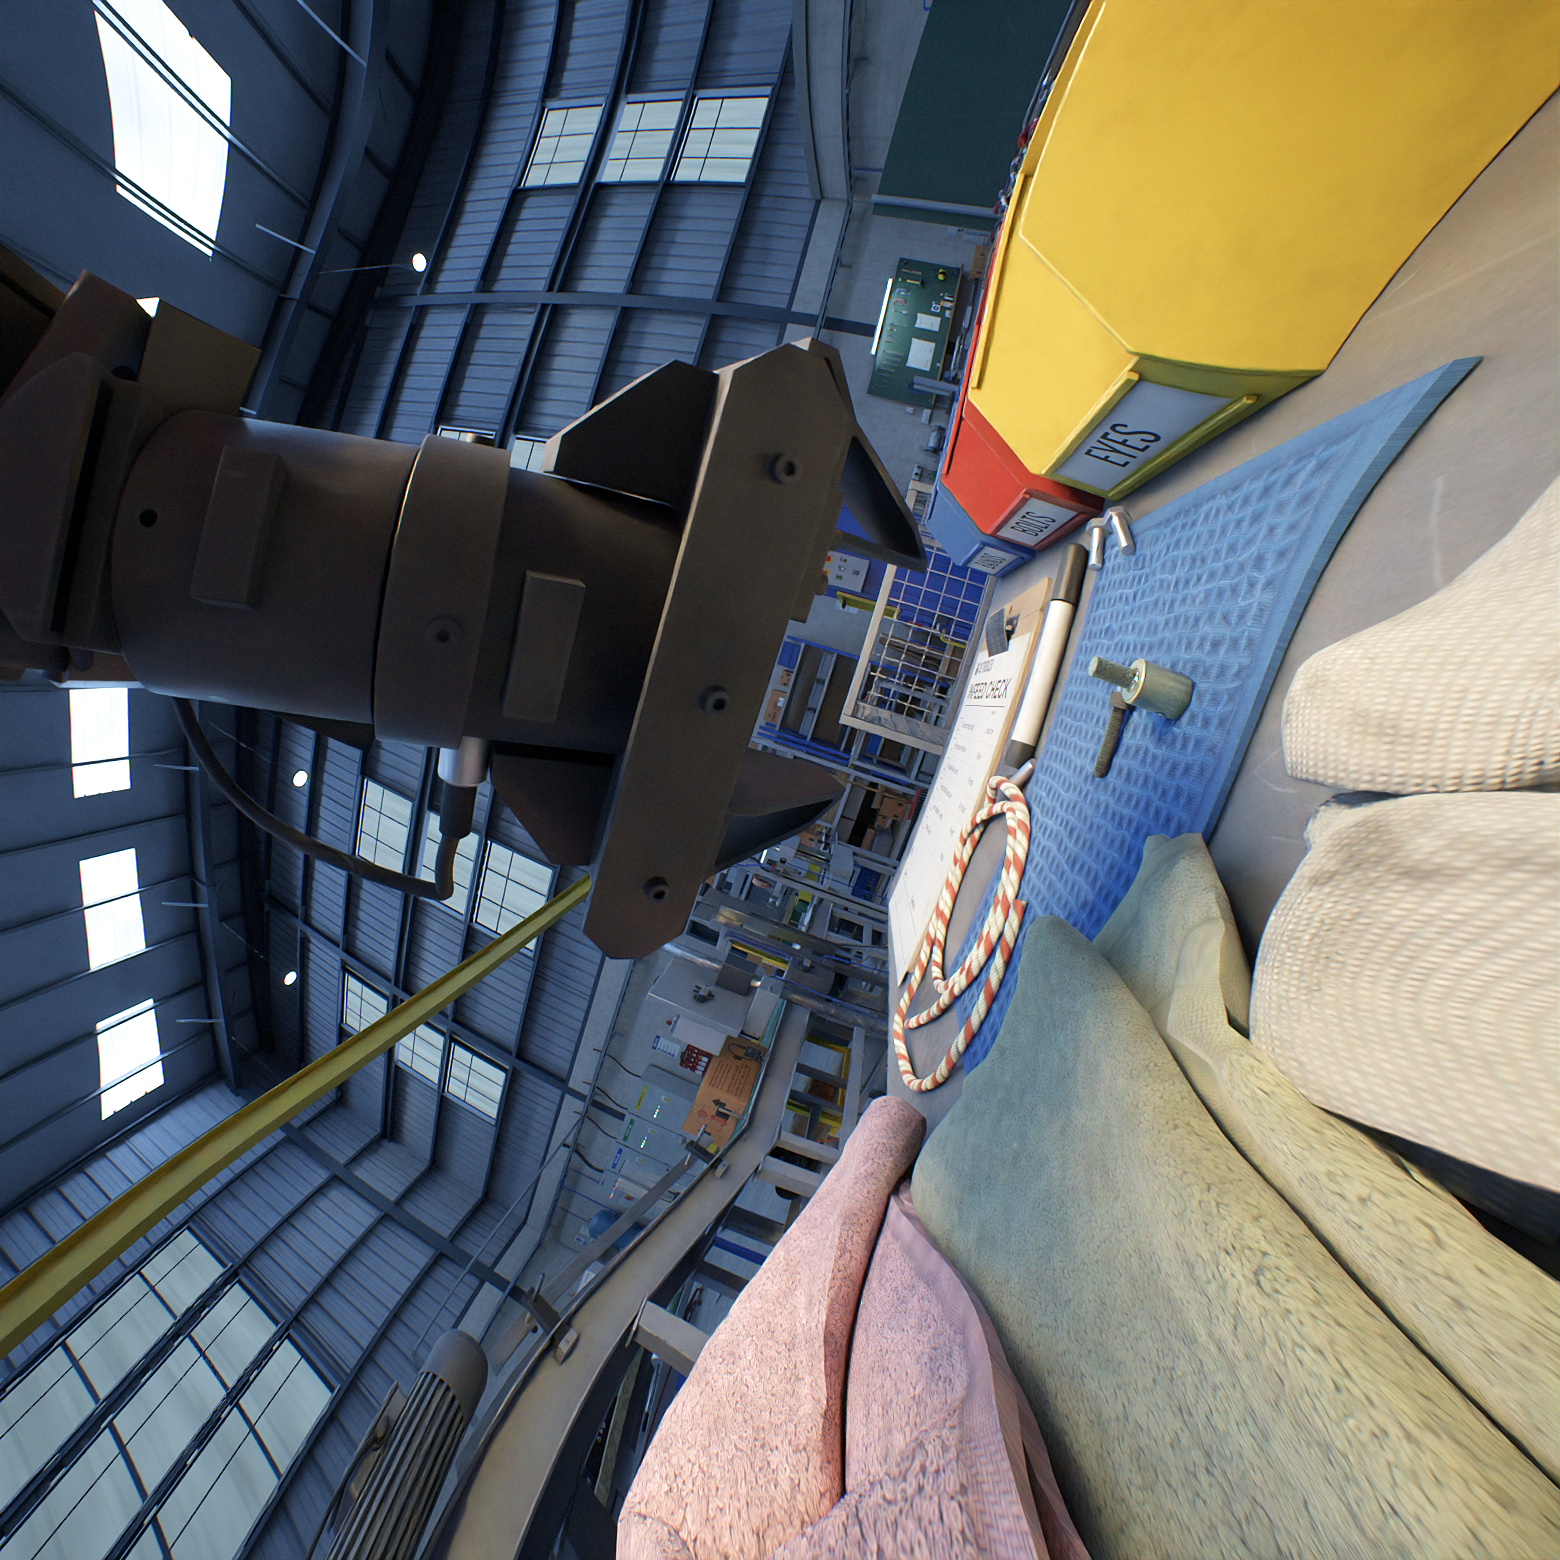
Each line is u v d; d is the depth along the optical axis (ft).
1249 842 0.387
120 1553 21.740
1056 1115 0.424
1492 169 0.437
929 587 12.569
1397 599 0.337
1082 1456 0.315
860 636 24.247
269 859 38.839
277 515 0.274
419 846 33.212
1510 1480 0.198
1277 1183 0.268
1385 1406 0.204
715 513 0.282
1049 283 0.907
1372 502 0.377
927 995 1.194
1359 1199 0.213
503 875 31.877
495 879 32.121
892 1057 1.237
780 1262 0.667
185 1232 28.076
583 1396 2.995
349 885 35.967
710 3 23.087
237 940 39.264
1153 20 0.490
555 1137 32.108
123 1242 5.072
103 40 20.335
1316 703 0.285
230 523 0.251
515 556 0.322
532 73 27.168
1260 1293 0.227
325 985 38.492
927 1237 0.507
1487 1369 0.196
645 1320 3.414
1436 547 0.331
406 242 31.007
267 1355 24.960
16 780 24.620
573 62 26.278
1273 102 0.468
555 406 28.486
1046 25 8.474
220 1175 30.935
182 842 34.252
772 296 24.474
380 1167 35.460
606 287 27.005
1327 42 0.461
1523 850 0.224
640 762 0.322
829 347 0.366
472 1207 34.196
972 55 8.812
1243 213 0.475
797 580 0.309
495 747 0.417
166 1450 23.072
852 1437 0.463
